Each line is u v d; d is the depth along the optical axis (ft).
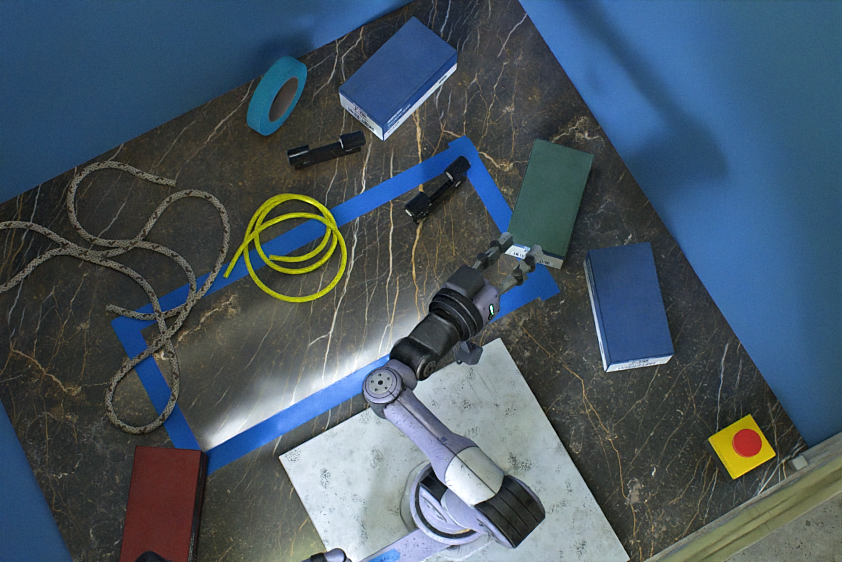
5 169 5.903
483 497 4.236
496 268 6.064
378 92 6.138
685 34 4.863
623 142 6.105
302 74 6.160
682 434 5.812
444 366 5.914
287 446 5.797
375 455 5.746
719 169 5.194
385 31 6.466
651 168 5.923
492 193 6.184
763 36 4.297
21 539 4.966
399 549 5.330
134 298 6.020
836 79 3.992
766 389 5.877
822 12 3.875
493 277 6.050
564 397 5.867
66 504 5.715
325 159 6.216
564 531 5.638
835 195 4.375
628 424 5.826
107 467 5.767
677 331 5.965
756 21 4.290
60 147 5.986
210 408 5.853
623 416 5.838
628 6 5.241
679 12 4.817
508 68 6.399
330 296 6.022
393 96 6.131
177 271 6.062
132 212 6.157
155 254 6.089
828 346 5.046
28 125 5.663
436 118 6.312
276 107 6.237
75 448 5.795
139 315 5.957
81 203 6.173
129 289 6.034
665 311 5.796
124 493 5.730
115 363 5.920
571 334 5.961
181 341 5.953
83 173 6.188
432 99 6.345
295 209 6.161
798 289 5.047
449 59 6.201
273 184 6.202
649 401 5.860
